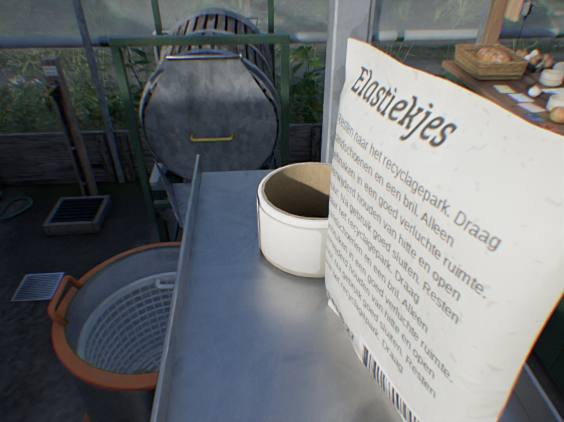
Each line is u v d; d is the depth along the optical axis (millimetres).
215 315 283
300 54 3718
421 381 173
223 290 302
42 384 1801
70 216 2671
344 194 202
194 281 309
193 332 272
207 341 266
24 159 3005
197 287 304
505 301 127
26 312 2126
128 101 1572
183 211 1809
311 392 238
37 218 2780
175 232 2341
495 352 138
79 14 2504
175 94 1622
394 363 191
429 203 144
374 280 192
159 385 219
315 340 267
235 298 296
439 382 161
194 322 278
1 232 2658
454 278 140
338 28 346
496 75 2239
